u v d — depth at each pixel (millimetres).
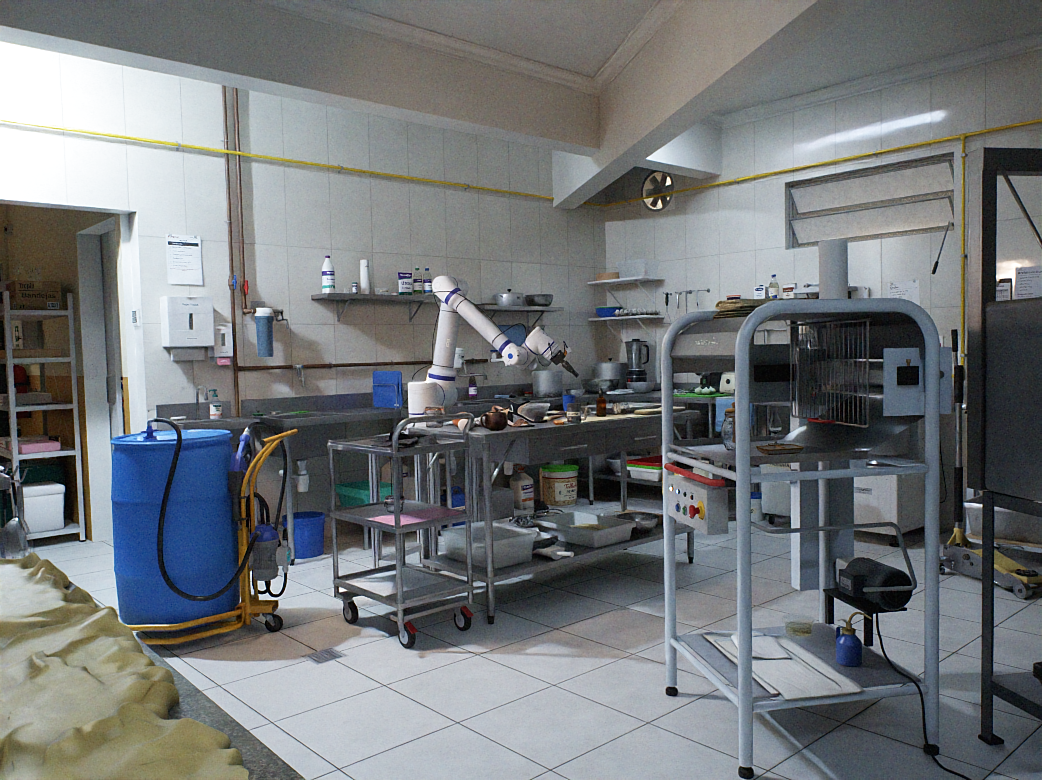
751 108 6348
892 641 3501
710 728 2743
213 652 3570
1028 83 5028
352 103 4538
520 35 4794
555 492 6658
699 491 2649
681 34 4234
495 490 6315
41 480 6032
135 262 4993
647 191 7247
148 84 4951
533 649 3513
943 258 5445
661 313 7182
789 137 6207
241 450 3788
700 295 6873
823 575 3093
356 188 5894
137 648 1124
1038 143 5006
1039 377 2340
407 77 4672
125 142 4874
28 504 5651
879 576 2789
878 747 2585
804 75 5627
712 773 2453
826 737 2660
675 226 7022
